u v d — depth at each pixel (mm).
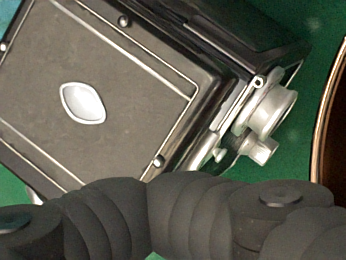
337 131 258
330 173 260
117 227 115
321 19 333
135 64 217
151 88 217
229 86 218
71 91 226
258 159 330
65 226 110
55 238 106
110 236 114
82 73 224
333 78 244
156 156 220
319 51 336
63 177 233
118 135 223
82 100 225
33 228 106
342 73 248
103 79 222
